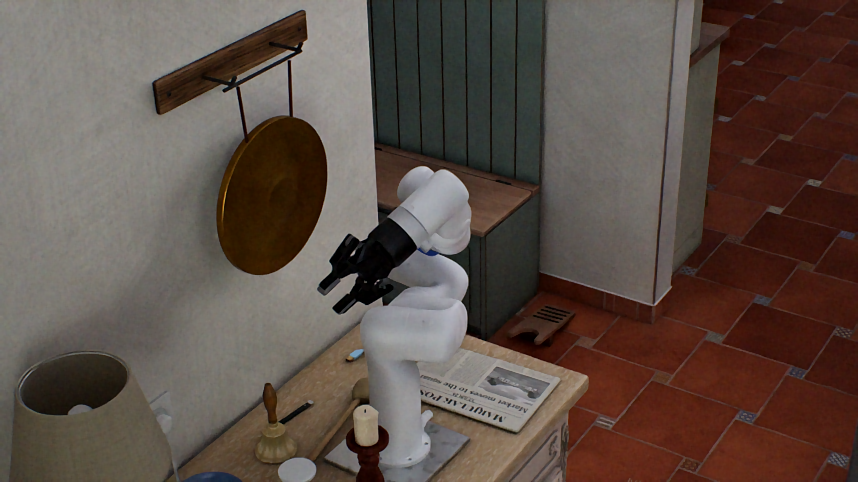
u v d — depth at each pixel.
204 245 2.333
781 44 6.855
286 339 2.638
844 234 5.088
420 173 2.228
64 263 2.048
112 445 1.901
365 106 2.656
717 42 4.550
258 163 2.274
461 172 4.650
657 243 4.406
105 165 2.067
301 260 2.608
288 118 2.322
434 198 2.134
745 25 7.112
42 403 2.039
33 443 1.888
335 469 2.405
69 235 2.041
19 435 1.908
